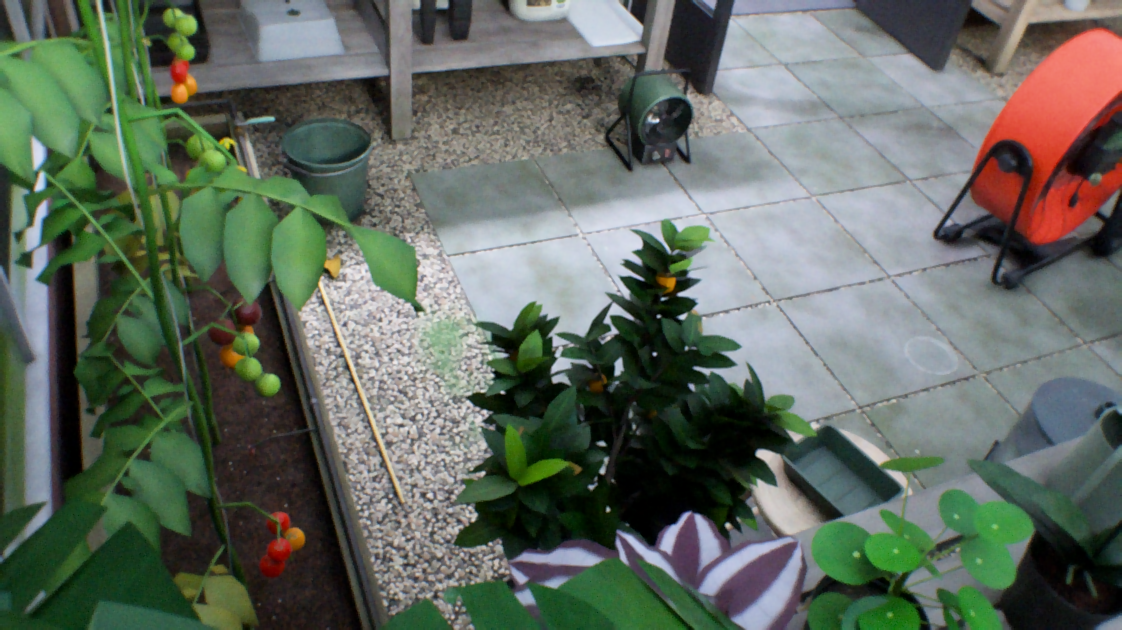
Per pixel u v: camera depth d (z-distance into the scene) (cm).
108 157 110.6
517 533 109.7
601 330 123.7
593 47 324.3
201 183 84.3
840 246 298.9
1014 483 98.1
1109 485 109.3
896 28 424.4
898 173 337.4
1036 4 413.4
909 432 241.0
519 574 88.2
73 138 66.2
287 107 320.2
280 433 183.6
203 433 112.1
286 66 289.0
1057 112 256.8
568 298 263.5
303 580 161.3
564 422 116.8
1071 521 95.0
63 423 184.6
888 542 78.0
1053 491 95.5
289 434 177.1
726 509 135.4
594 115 341.6
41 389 172.8
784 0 443.5
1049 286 297.1
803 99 370.7
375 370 234.8
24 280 190.6
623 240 286.8
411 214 284.1
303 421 186.3
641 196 305.8
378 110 325.9
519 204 293.9
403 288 80.6
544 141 324.2
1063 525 93.0
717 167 324.8
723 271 281.5
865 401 247.4
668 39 375.8
